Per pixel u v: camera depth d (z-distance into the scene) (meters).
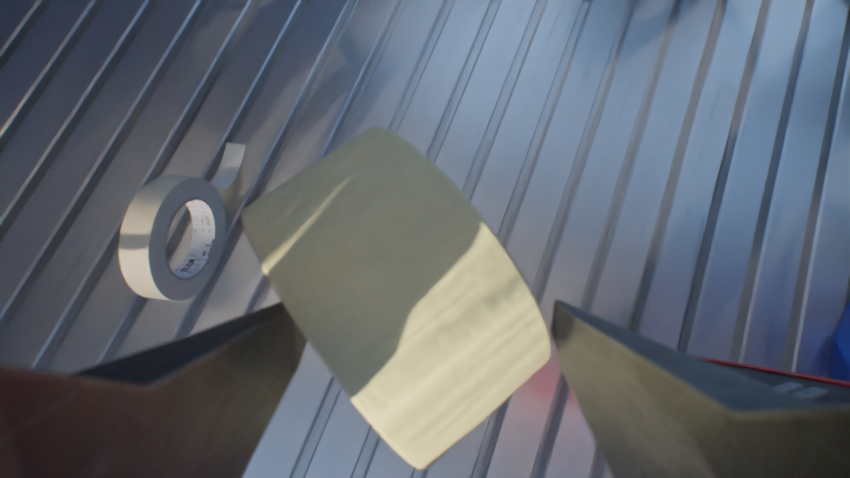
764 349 0.302
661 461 0.066
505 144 0.328
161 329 0.285
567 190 0.334
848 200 0.331
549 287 0.304
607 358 0.080
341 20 0.350
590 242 0.313
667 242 0.316
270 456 0.271
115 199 0.303
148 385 0.055
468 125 0.330
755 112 0.345
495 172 0.322
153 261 0.220
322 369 0.284
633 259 0.312
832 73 0.357
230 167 0.310
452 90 0.336
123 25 0.334
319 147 0.319
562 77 0.355
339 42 0.340
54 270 0.290
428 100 0.333
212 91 0.325
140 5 0.338
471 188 0.331
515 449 0.279
